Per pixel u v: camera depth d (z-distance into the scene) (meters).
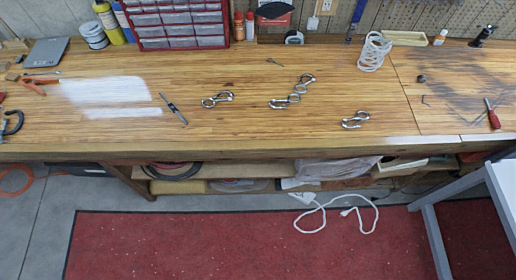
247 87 1.221
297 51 1.341
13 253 1.648
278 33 1.460
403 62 1.315
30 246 1.676
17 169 1.964
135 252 1.677
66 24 1.343
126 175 1.416
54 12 1.271
